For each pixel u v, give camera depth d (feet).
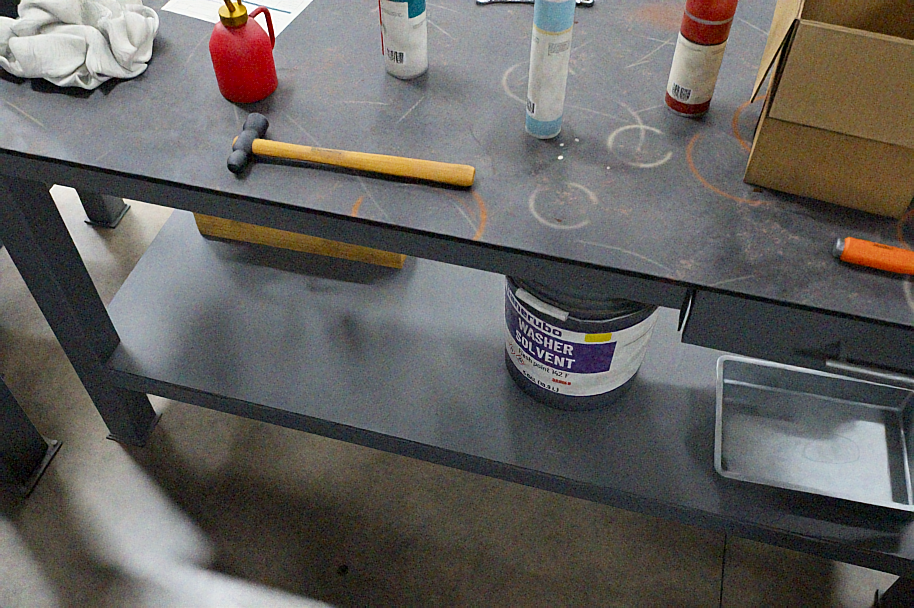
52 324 5.242
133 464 6.095
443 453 5.137
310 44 4.467
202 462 6.104
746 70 4.314
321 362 5.523
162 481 6.008
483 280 5.969
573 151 3.919
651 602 5.455
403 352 5.572
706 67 3.870
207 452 6.155
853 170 3.536
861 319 3.316
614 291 3.711
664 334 5.662
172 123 4.054
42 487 5.981
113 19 4.223
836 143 3.478
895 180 3.500
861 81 3.228
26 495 5.916
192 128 4.030
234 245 6.189
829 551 4.800
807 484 4.946
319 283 5.954
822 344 3.595
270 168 3.849
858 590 5.502
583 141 3.964
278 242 6.126
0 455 5.658
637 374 5.457
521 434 5.177
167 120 4.068
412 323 5.726
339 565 5.615
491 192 3.746
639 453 5.093
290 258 6.106
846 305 3.332
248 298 5.869
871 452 5.079
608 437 5.163
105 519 5.826
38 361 6.673
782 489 4.806
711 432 5.184
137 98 4.177
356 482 6.000
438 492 5.950
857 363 3.624
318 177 3.810
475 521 5.811
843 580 5.544
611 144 3.950
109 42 4.370
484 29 4.552
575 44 4.462
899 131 3.298
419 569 5.597
